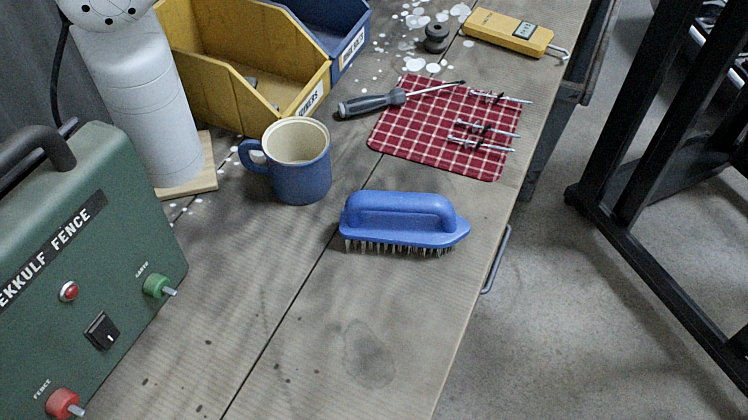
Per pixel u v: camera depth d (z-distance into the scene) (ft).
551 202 6.178
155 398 1.965
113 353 1.961
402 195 2.182
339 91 2.985
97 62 2.005
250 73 3.042
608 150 5.182
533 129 2.823
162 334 2.114
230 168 2.635
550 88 3.021
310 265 2.311
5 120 3.215
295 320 2.154
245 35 2.916
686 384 4.928
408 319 2.164
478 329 5.225
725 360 4.732
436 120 2.839
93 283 1.744
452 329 2.140
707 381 4.947
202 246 2.362
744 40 3.786
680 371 5.001
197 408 1.945
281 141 2.506
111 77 2.023
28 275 1.493
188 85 2.656
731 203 6.205
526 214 6.070
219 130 2.788
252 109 2.586
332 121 2.842
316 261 2.330
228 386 1.994
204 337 2.108
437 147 2.722
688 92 4.271
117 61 2.003
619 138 5.001
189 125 2.383
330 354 2.071
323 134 2.428
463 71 3.099
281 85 2.984
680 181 5.965
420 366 2.048
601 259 5.725
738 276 5.622
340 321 2.154
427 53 3.198
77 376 1.822
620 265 5.683
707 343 4.855
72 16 1.756
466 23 3.244
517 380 4.929
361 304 2.201
